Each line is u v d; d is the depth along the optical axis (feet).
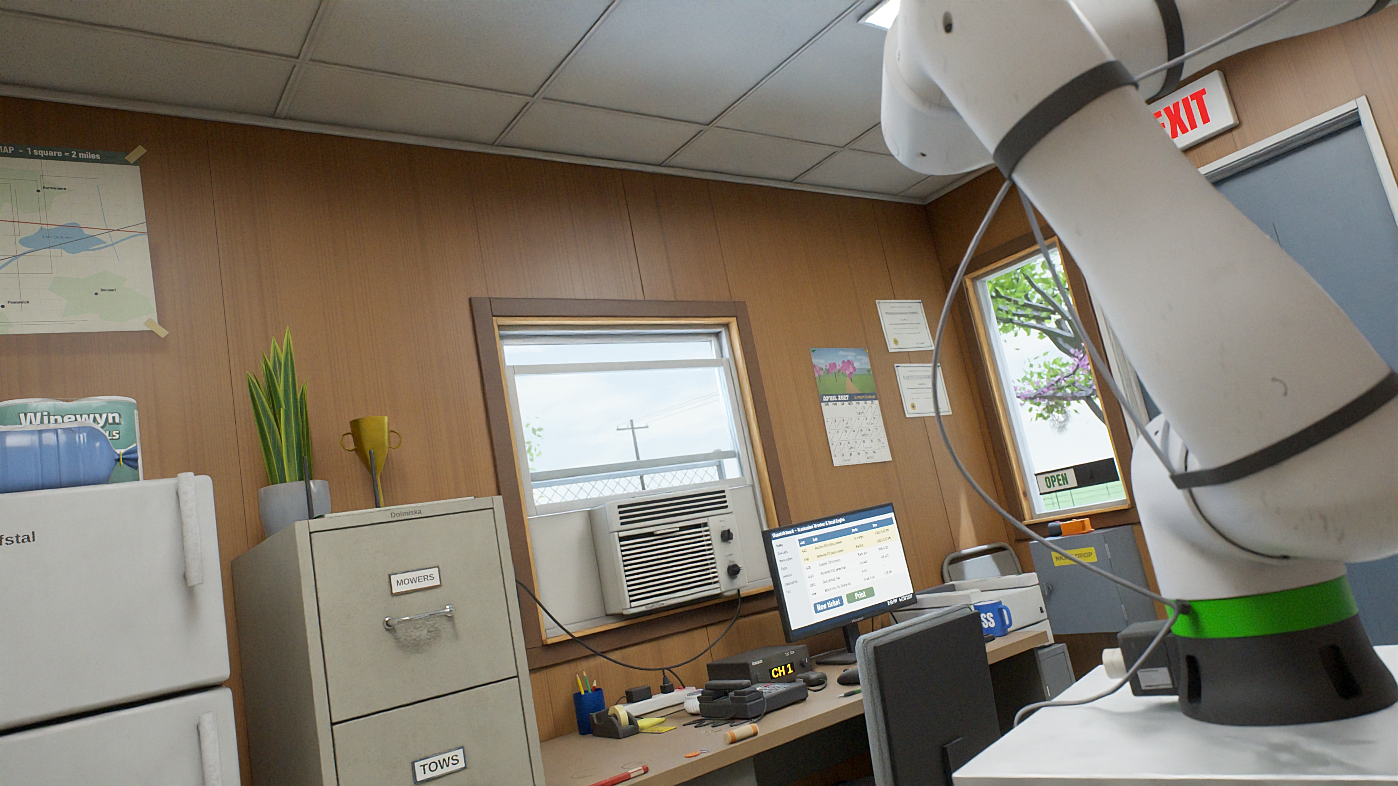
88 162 6.804
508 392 8.487
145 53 6.588
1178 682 2.495
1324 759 1.928
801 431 10.370
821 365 10.828
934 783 6.442
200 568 4.532
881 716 6.319
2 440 4.586
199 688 4.902
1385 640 8.944
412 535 5.374
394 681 5.105
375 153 8.187
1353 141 8.976
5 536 4.267
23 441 4.637
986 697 7.015
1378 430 1.753
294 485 6.435
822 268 11.296
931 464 11.542
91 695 4.301
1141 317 1.962
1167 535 2.436
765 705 6.775
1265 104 9.365
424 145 8.490
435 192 8.437
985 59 2.064
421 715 5.142
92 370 6.478
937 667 6.690
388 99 7.788
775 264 10.826
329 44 6.894
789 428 10.273
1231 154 9.609
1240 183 9.817
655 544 8.599
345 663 4.982
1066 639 11.447
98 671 4.340
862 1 7.676
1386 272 8.810
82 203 6.708
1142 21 2.563
